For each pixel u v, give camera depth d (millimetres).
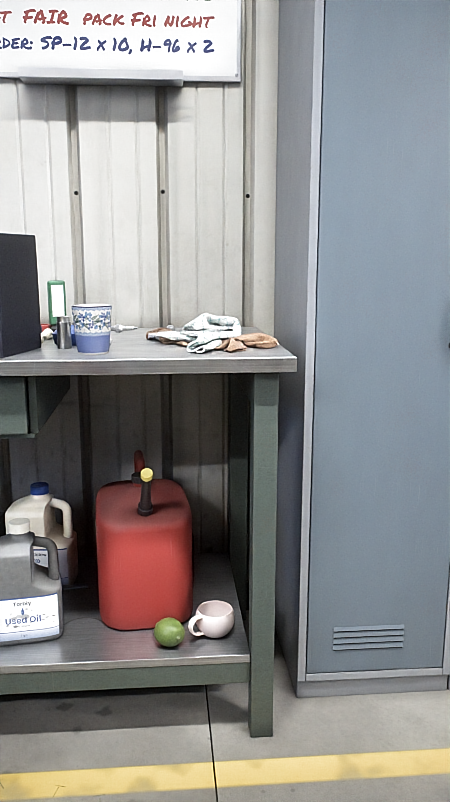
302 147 1486
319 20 1356
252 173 1845
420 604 1641
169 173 1819
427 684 1700
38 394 1385
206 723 1588
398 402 1532
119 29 1724
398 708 1640
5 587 1510
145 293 1878
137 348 1465
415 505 1587
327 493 1564
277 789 1391
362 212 1440
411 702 1662
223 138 1813
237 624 1632
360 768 1448
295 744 1520
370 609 1634
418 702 1662
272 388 1377
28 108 1758
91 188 1811
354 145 1411
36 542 1553
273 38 1770
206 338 1418
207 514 2025
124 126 1786
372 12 1361
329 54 1371
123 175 1810
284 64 1683
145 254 1857
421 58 1386
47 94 1756
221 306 1902
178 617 1619
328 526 1581
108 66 1740
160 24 1729
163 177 1838
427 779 1417
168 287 1890
